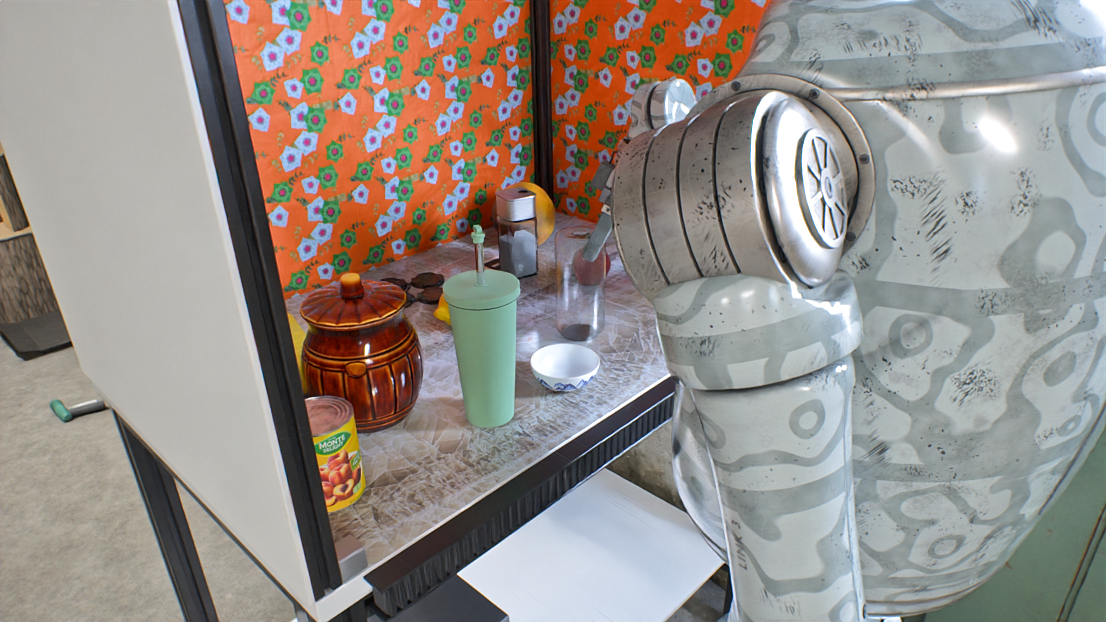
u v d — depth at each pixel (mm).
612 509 1716
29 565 1913
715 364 375
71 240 851
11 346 2955
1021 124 383
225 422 680
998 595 1284
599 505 1729
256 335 572
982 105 384
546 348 1052
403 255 1443
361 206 1341
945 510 491
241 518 757
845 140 404
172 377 753
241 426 651
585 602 1480
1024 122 383
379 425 923
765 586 426
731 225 347
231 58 496
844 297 379
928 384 435
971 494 482
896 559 528
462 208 1515
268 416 602
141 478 1146
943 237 403
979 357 424
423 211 1445
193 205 547
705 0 1246
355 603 754
